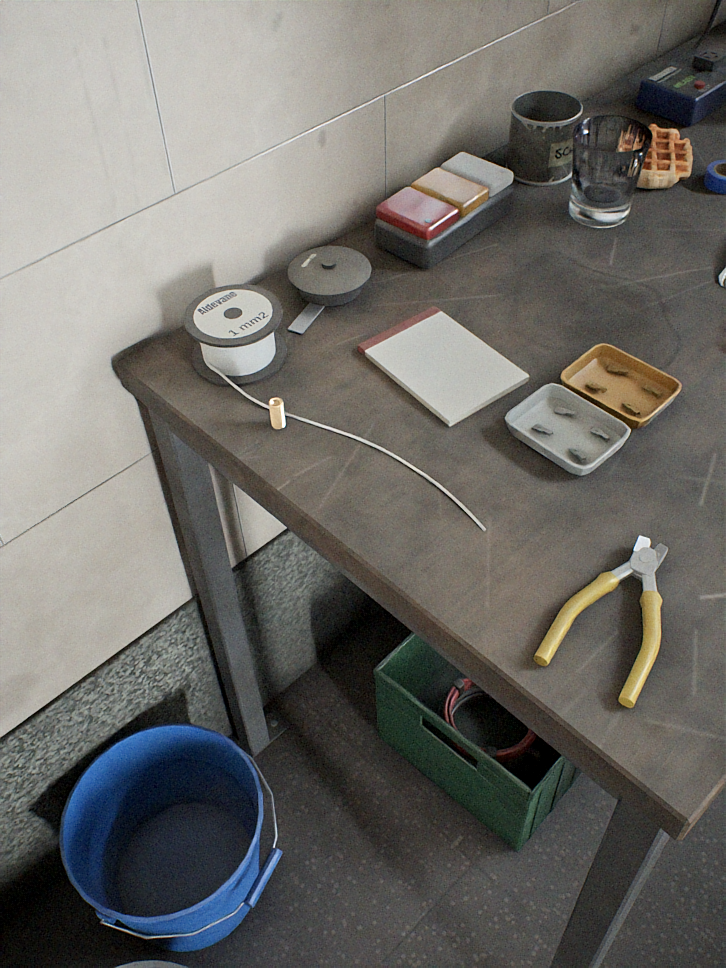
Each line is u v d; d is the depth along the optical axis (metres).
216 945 1.395
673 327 0.994
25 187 0.822
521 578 0.778
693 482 0.844
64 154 0.832
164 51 0.848
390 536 0.813
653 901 1.418
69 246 0.886
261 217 1.042
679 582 0.770
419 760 1.540
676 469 0.856
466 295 1.044
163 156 0.907
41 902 1.444
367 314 1.026
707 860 1.456
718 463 0.859
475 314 1.020
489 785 1.396
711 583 0.769
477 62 1.164
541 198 1.175
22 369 0.921
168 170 0.920
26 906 1.441
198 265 1.013
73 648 1.206
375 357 0.964
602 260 1.081
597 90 1.391
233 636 1.342
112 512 1.123
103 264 0.924
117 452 1.075
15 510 1.011
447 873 1.455
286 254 1.102
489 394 0.921
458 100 1.177
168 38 0.844
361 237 1.128
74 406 0.993
